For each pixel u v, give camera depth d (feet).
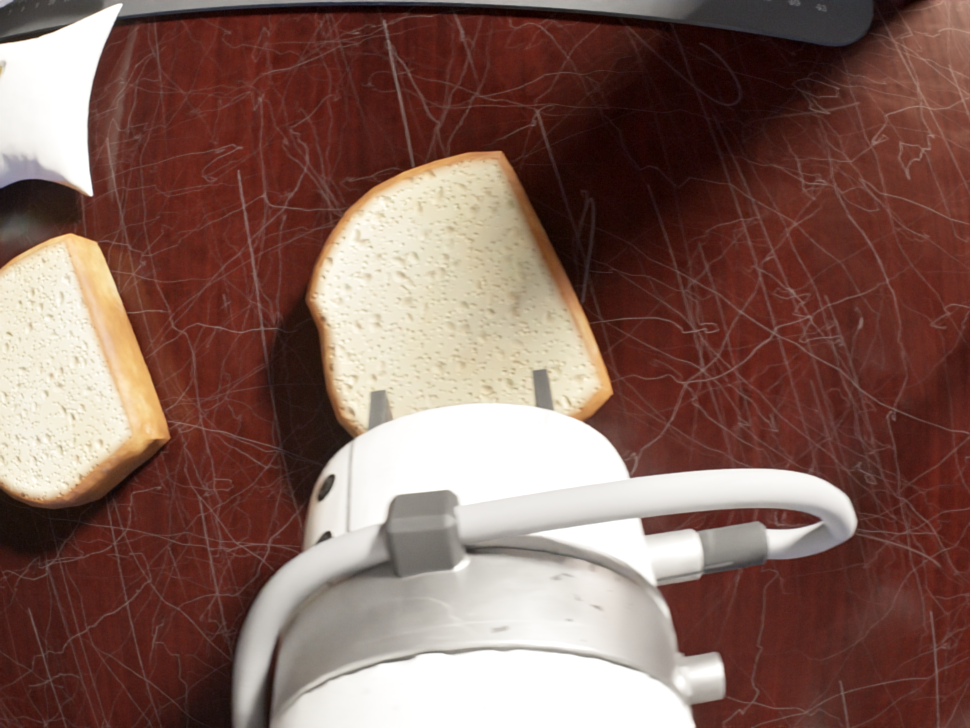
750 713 0.814
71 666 0.948
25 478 0.886
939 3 0.819
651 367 0.856
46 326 0.891
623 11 0.872
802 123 0.843
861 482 0.812
